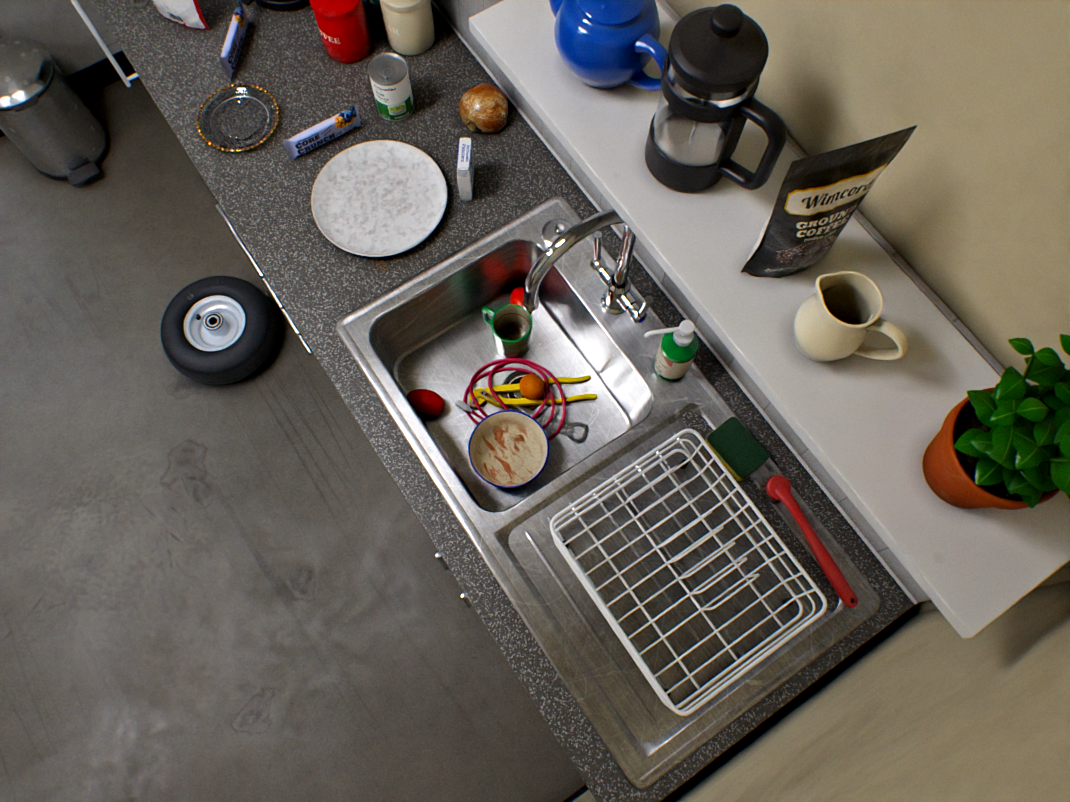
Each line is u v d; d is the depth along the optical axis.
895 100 0.842
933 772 0.754
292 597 2.244
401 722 2.141
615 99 1.028
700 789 1.269
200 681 2.169
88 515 2.313
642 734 1.305
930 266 0.928
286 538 2.297
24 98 2.349
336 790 2.086
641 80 1.000
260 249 1.585
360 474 2.361
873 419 0.890
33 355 2.473
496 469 1.610
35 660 2.183
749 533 1.413
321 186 1.614
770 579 1.389
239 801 2.075
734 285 0.942
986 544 0.846
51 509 2.318
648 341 1.526
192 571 2.264
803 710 1.302
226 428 2.403
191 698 2.155
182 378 2.453
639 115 1.020
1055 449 0.708
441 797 2.083
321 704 2.153
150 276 2.565
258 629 2.215
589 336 1.614
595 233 1.447
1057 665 0.794
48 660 2.183
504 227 1.602
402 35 1.689
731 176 0.940
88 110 2.614
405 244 1.577
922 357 0.915
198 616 2.225
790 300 0.937
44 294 2.541
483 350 1.703
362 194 1.618
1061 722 0.678
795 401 0.896
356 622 2.223
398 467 1.443
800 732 1.191
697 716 1.310
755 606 1.374
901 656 1.211
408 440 1.456
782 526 1.415
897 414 0.892
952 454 0.779
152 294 2.545
